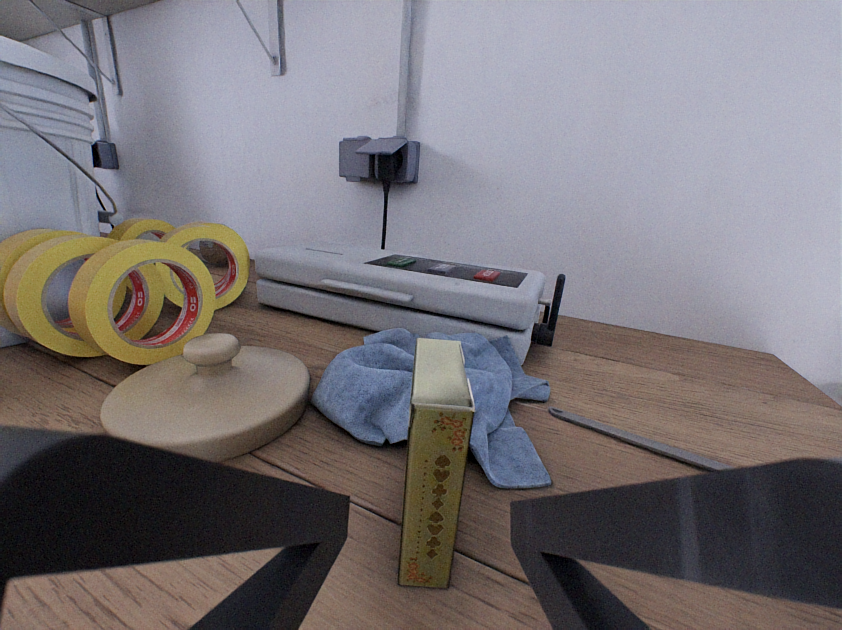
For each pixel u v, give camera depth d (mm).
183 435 199
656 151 459
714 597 153
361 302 417
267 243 792
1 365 296
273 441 232
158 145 862
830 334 431
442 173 586
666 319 504
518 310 337
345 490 198
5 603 131
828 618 146
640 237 492
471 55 521
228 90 727
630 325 526
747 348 472
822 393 354
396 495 197
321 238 725
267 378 263
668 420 289
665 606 149
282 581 60
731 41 402
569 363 384
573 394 320
